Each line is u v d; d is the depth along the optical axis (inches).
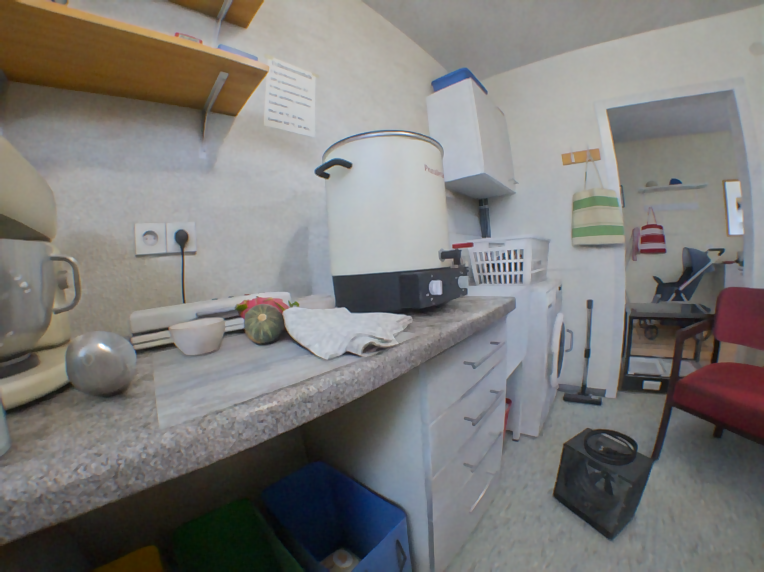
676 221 95.85
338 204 25.06
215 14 21.28
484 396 27.18
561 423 54.67
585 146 57.45
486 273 56.91
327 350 14.23
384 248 23.90
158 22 17.15
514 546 27.43
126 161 18.18
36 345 9.93
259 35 26.78
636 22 37.81
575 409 59.03
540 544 26.76
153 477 5.58
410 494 21.47
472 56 60.19
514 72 64.65
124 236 18.88
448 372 21.04
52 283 8.40
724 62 30.75
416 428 19.85
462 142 54.20
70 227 14.87
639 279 111.72
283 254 33.23
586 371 61.79
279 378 11.31
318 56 34.68
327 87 36.70
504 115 67.38
